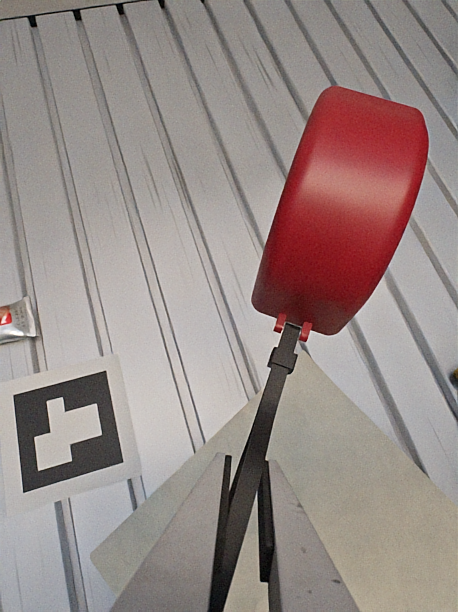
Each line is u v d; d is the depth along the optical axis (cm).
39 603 25.9
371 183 9.4
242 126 42.1
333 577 7.5
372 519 28.9
